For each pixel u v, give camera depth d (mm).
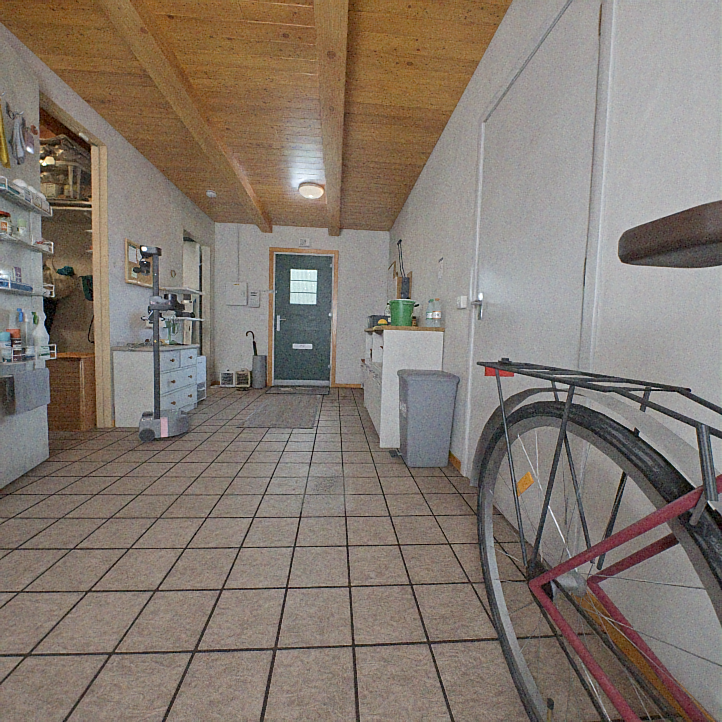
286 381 4996
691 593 696
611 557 903
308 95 2157
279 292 4898
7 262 1608
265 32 1703
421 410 1992
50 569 1071
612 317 924
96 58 1886
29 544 1189
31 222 1780
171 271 3529
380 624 912
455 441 2092
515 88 1468
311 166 3085
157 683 735
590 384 465
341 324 4996
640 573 815
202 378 3714
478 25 1627
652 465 423
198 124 2317
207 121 2343
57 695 699
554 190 1189
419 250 3131
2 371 1582
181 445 2288
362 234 4924
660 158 791
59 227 2913
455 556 1211
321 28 1555
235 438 2482
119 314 2704
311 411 3400
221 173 3039
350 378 5065
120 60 1899
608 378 548
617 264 911
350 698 719
